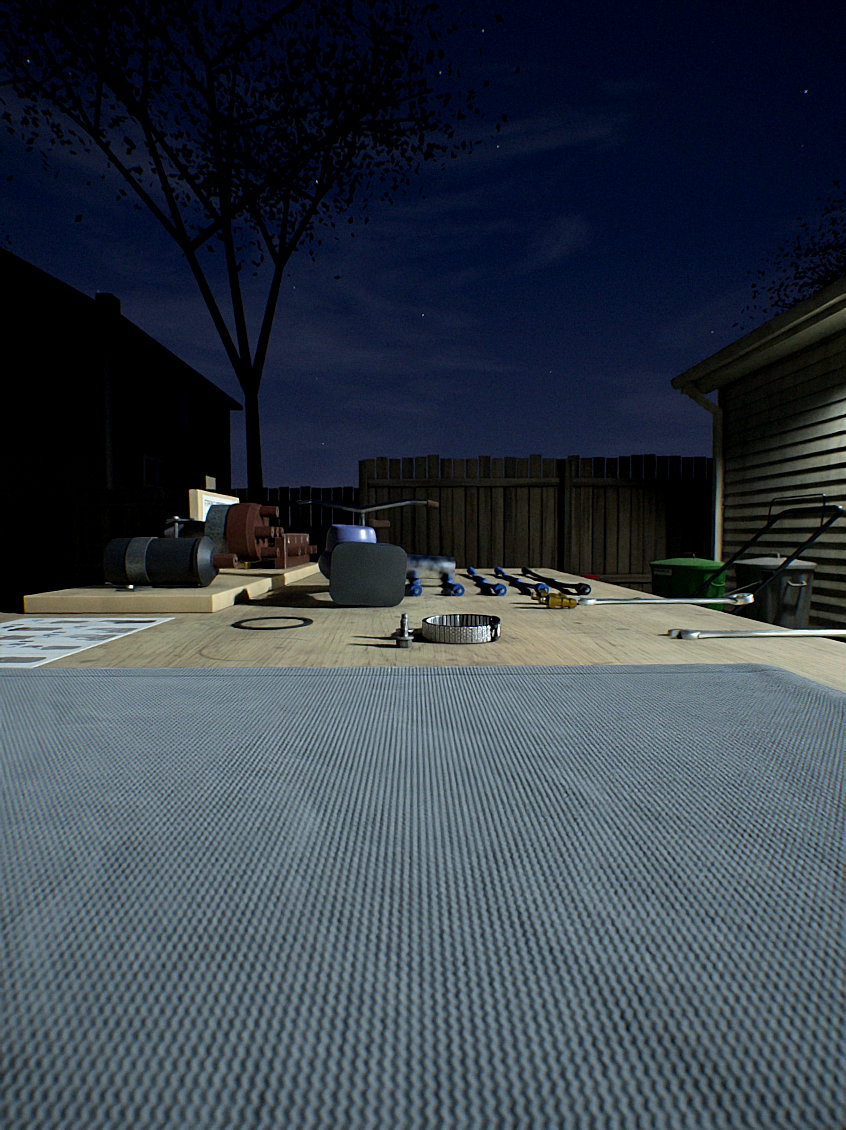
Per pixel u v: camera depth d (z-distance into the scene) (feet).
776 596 12.777
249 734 0.691
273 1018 0.280
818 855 0.419
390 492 21.872
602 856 0.423
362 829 0.466
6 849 0.433
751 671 0.977
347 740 0.670
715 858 0.418
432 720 0.741
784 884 0.385
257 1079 0.248
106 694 0.867
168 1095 0.240
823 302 11.847
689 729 0.698
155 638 1.429
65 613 1.897
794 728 0.696
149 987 0.299
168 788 0.542
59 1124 0.226
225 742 0.664
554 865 0.412
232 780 0.560
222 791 0.536
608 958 0.320
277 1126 0.227
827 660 1.131
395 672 0.990
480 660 1.161
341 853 0.430
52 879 0.395
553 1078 0.247
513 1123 0.228
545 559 22.008
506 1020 0.279
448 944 0.332
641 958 0.319
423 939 0.337
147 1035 0.270
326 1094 0.241
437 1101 0.237
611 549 21.992
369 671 0.996
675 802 0.507
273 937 0.339
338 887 0.388
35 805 0.506
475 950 0.327
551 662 1.139
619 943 0.331
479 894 0.379
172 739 0.674
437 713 0.770
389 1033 0.272
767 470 15.801
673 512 21.935
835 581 13.232
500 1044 0.265
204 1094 0.240
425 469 21.822
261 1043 0.266
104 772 0.578
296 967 0.315
